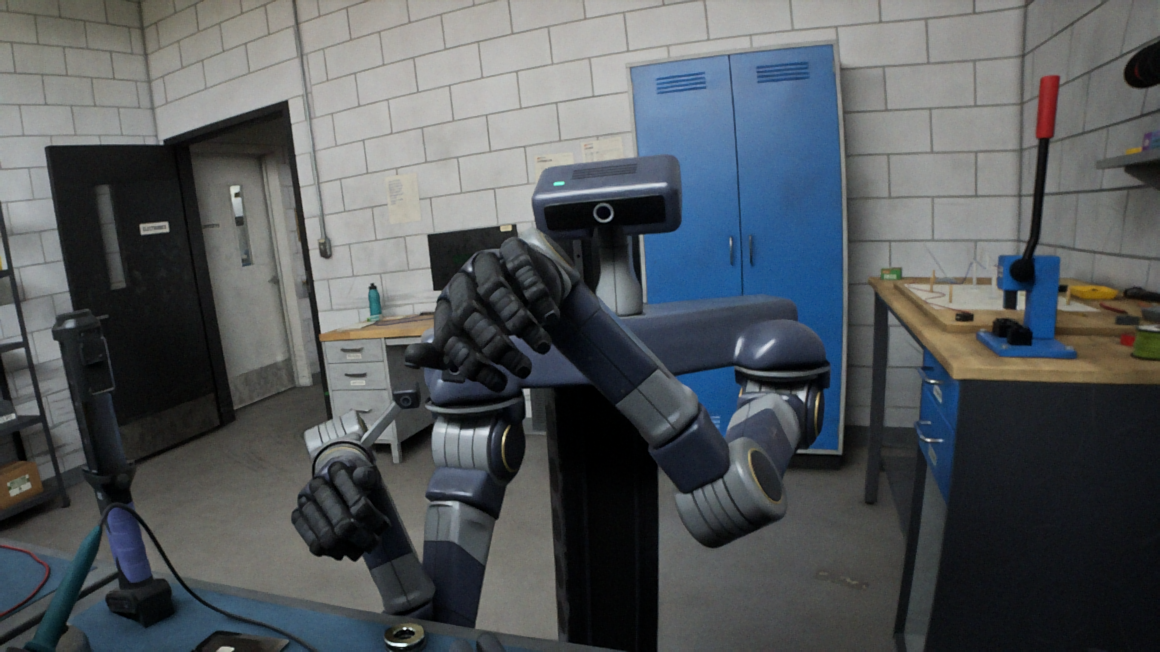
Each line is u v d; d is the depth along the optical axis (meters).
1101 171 1.832
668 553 2.530
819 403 0.869
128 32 4.454
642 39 3.178
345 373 3.895
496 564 2.634
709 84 2.737
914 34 2.594
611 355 0.643
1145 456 0.935
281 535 3.167
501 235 3.714
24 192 3.942
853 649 1.808
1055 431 0.999
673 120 2.861
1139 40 1.633
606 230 0.877
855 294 3.113
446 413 0.886
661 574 2.390
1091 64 1.871
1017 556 1.087
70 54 4.079
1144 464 0.939
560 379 0.914
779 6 2.828
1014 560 1.092
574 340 0.640
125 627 0.779
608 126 3.410
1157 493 0.940
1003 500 1.075
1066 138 2.085
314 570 2.778
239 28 4.200
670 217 0.797
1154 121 1.561
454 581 0.858
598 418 1.076
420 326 3.633
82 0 4.083
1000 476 1.067
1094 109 1.860
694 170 2.893
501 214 3.840
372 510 0.597
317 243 4.466
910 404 3.139
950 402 1.141
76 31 4.087
